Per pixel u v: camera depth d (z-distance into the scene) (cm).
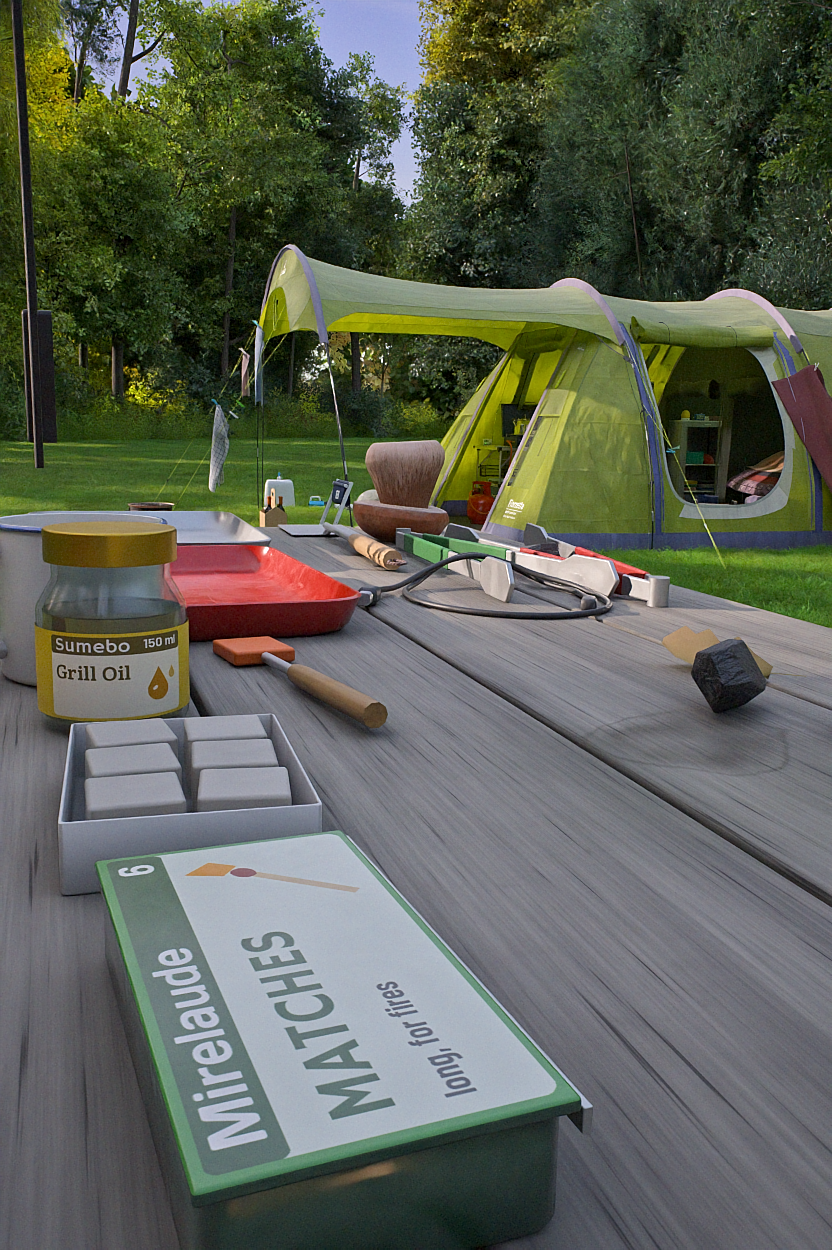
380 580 93.9
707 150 1965.2
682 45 2151.4
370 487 1440.6
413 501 120.8
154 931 23.9
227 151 3801.0
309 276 783.2
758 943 29.6
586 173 2415.5
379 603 82.2
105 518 60.9
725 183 2076.9
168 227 3493.9
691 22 2029.0
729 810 39.7
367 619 75.5
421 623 74.5
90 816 31.7
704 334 856.6
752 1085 23.2
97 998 26.0
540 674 60.3
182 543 96.7
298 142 4330.6
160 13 3916.2
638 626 75.4
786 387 858.5
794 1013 26.1
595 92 2324.2
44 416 111.5
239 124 3871.2
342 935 23.8
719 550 802.2
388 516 118.8
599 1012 25.9
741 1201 19.8
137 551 45.7
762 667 59.5
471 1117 17.8
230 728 39.9
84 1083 22.8
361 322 957.6
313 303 769.0
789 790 42.0
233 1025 20.3
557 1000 26.4
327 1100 18.1
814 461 837.7
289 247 835.3
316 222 4690.9
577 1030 25.1
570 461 798.0
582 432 804.3
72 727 40.3
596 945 29.2
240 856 28.0
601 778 42.9
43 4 2958.0
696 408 1105.3
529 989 26.8
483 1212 18.2
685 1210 19.5
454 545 107.7
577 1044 24.5
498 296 855.4
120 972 24.5
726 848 36.1
